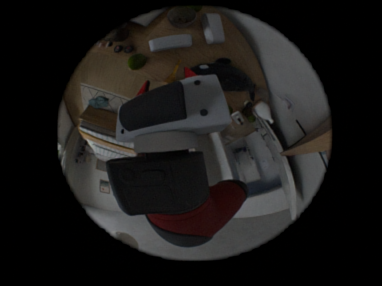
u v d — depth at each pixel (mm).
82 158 990
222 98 62
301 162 279
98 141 899
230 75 243
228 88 305
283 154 286
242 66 269
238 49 192
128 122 62
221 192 113
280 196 615
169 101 53
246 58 226
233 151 5058
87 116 648
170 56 213
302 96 121
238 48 187
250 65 257
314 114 87
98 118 838
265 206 719
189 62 251
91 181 936
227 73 237
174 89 51
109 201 1035
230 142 3469
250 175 4134
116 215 733
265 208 693
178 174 52
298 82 102
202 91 66
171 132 61
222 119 60
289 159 587
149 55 185
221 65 229
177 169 53
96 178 1153
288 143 509
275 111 518
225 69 230
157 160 53
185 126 64
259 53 176
